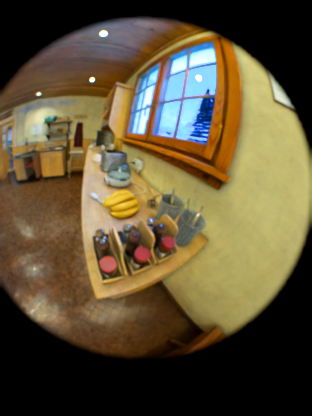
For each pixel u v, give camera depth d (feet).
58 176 7.671
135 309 1.648
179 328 0.847
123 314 1.414
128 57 1.848
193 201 1.677
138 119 3.102
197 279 1.413
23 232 2.362
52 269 1.942
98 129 8.725
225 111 0.863
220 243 1.162
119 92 3.351
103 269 0.575
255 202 0.739
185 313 1.322
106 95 6.688
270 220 0.505
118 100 3.579
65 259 2.562
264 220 0.590
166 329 0.891
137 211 1.775
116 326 0.936
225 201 1.150
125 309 1.600
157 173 2.560
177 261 1.016
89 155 4.857
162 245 0.916
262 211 0.635
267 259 0.368
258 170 0.682
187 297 1.505
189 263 1.679
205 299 1.050
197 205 1.603
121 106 3.813
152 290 2.362
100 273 0.692
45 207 4.363
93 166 3.415
